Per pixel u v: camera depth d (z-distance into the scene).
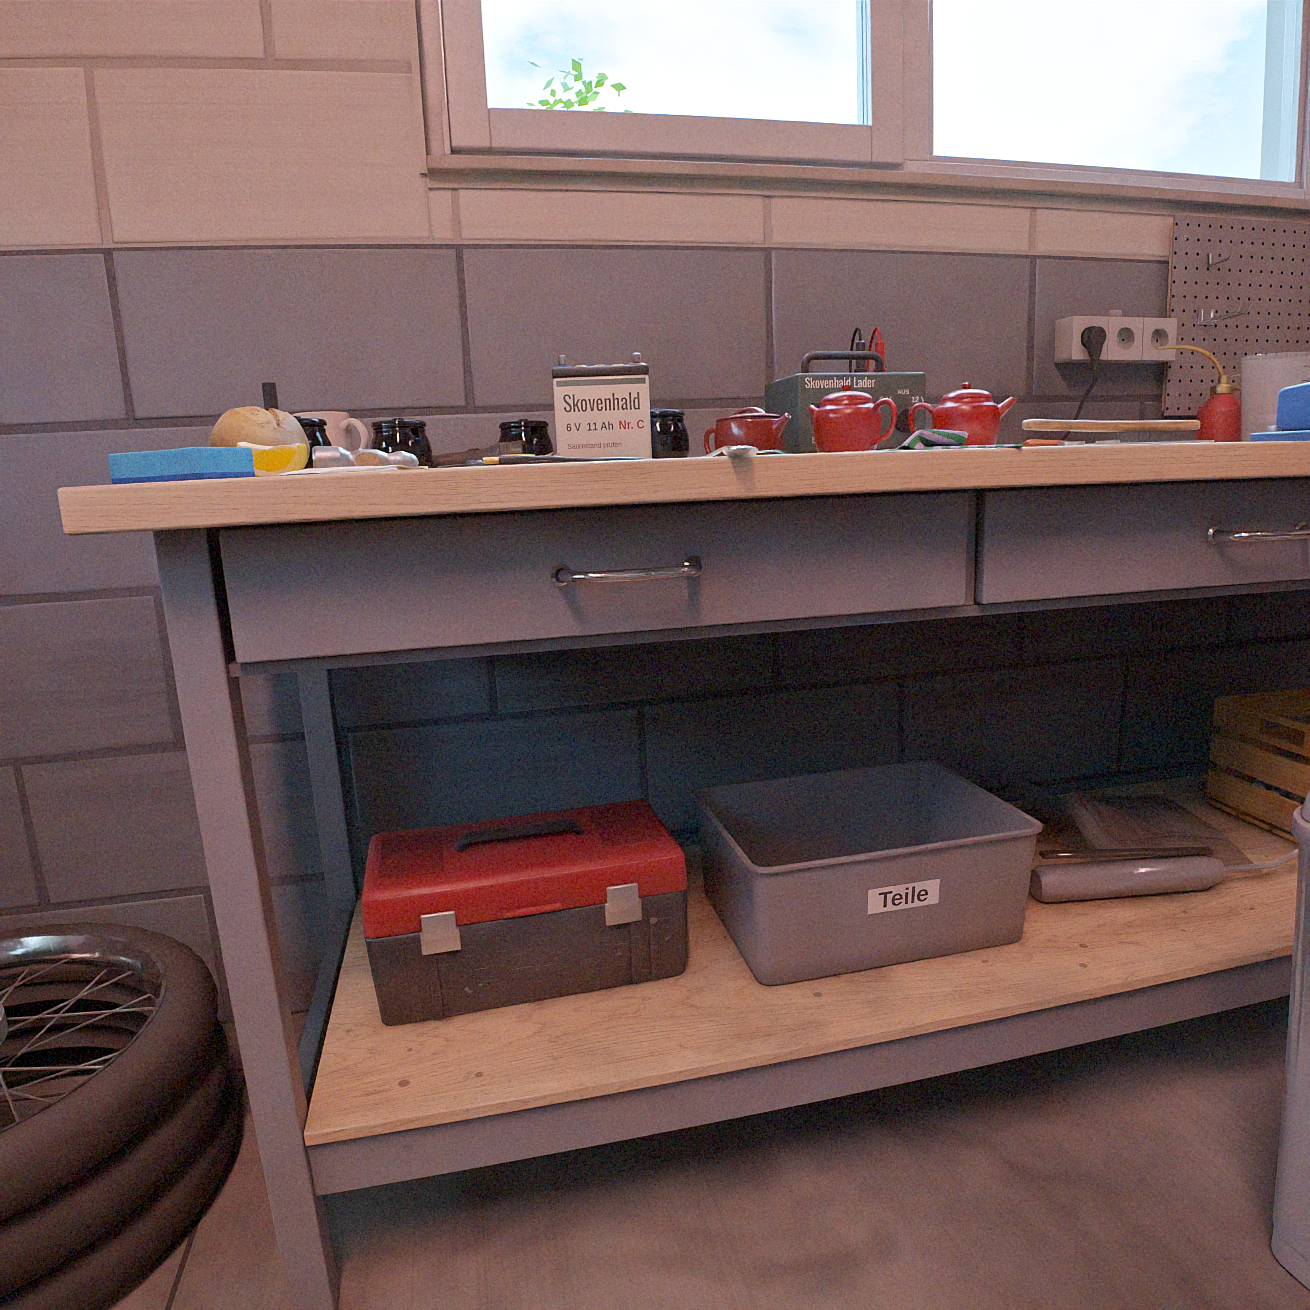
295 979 1.507
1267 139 1.857
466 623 0.816
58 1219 0.893
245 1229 1.061
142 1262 0.971
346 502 0.720
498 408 1.398
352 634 0.795
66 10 1.158
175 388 1.287
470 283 1.350
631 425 1.117
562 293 1.382
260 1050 0.855
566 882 1.080
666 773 1.583
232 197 1.253
